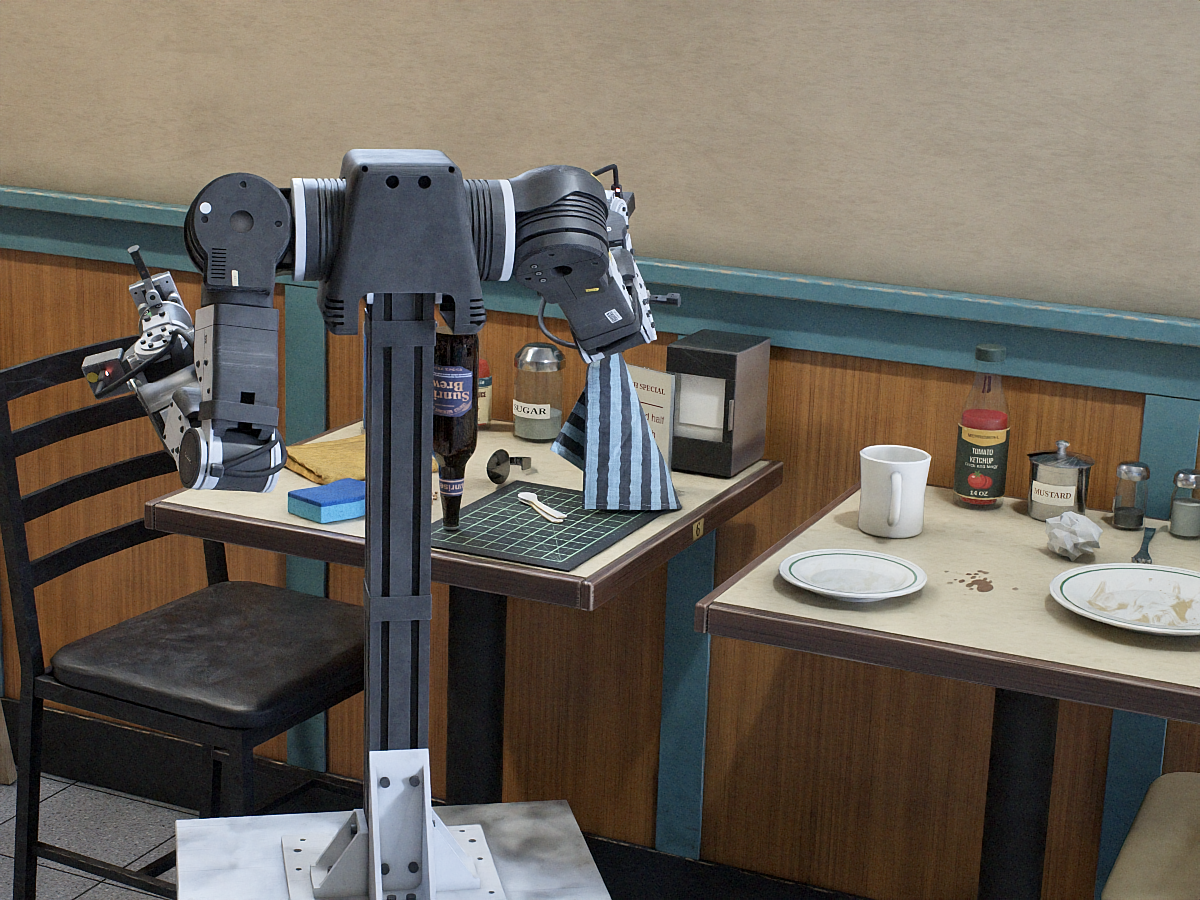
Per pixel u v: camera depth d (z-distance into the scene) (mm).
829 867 3071
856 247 2858
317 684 2853
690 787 3130
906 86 2781
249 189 2005
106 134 3339
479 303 2053
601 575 2415
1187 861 2388
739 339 2856
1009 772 2512
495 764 2854
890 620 2298
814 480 2947
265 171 3229
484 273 2072
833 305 2869
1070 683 2174
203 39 3224
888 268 2846
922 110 2779
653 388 2702
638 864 3197
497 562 2451
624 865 3208
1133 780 2839
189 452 2008
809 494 2955
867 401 2888
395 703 2172
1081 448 2777
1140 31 2640
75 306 3426
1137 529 2659
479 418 3010
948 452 2855
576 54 2969
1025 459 2812
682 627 3077
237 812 2782
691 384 2814
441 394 2485
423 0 3052
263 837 2369
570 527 2576
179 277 3327
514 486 2741
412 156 2055
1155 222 2684
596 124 2980
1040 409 2789
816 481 2946
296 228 2009
